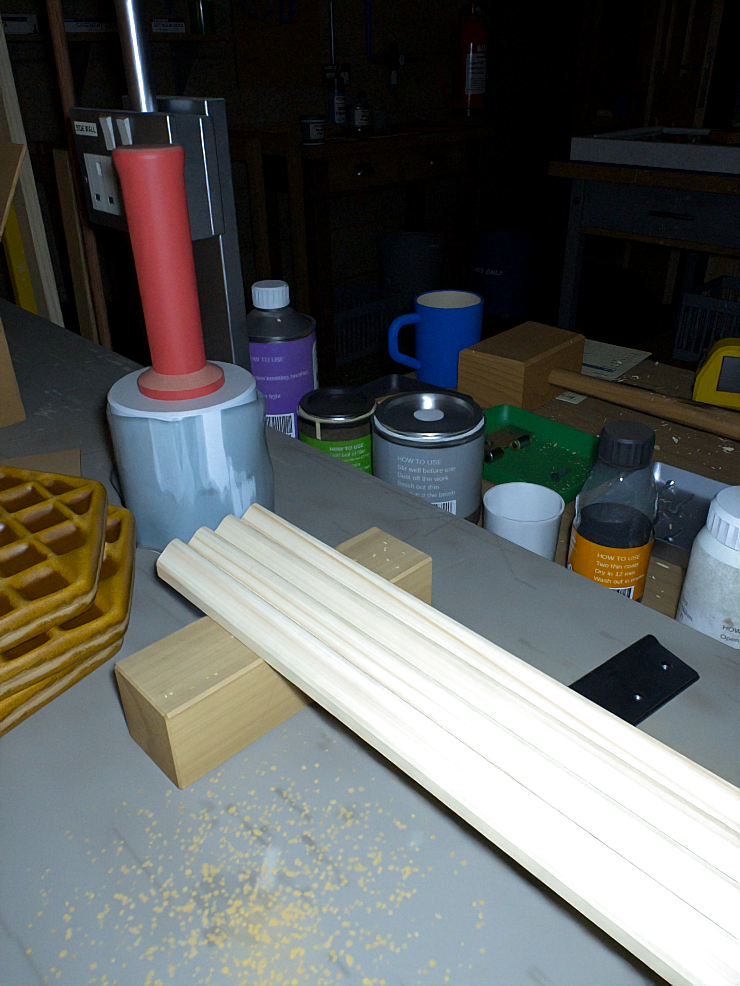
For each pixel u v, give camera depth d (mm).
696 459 744
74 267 1138
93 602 391
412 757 277
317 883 295
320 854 305
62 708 377
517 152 4252
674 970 214
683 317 2520
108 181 595
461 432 589
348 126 3161
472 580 463
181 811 324
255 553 388
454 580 463
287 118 3066
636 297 4010
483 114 3573
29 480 468
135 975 267
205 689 323
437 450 583
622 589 506
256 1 2768
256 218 2533
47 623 372
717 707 370
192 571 373
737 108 4794
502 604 442
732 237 1915
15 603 367
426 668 314
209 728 330
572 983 262
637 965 267
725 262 3038
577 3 4092
